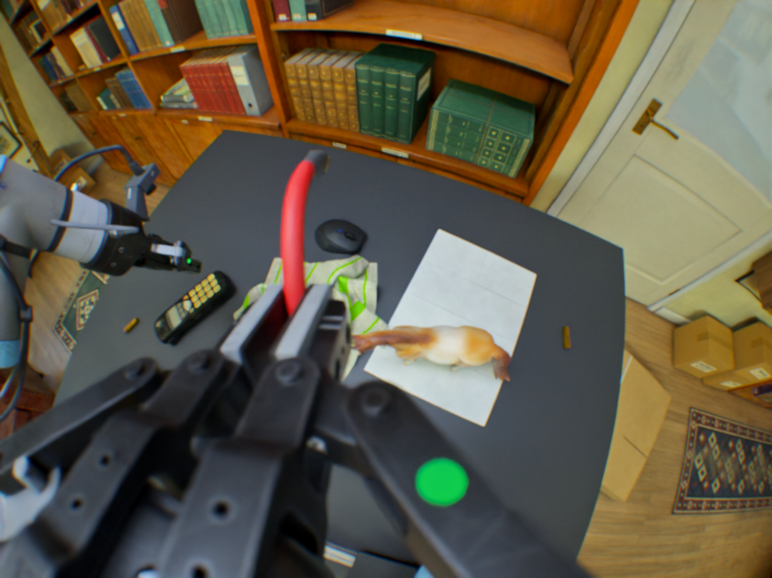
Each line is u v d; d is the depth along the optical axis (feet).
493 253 1.758
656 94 1.880
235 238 1.754
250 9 1.656
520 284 1.674
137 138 4.080
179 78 3.294
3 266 0.282
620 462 3.262
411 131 2.584
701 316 4.092
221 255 1.698
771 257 2.098
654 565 2.507
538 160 2.331
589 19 1.459
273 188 1.938
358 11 1.912
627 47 1.672
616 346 1.514
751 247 2.328
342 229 1.684
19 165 0.308
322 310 0.273
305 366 0.185
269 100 2.959
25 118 2.363
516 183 2.573
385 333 1.033
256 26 1.816
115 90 3.035
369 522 1.117
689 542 2.553
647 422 3.504
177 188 1.958
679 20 1.130
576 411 1.355
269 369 0.182
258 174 2.002
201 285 1.500
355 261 1.614
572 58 1.861
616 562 2.705
